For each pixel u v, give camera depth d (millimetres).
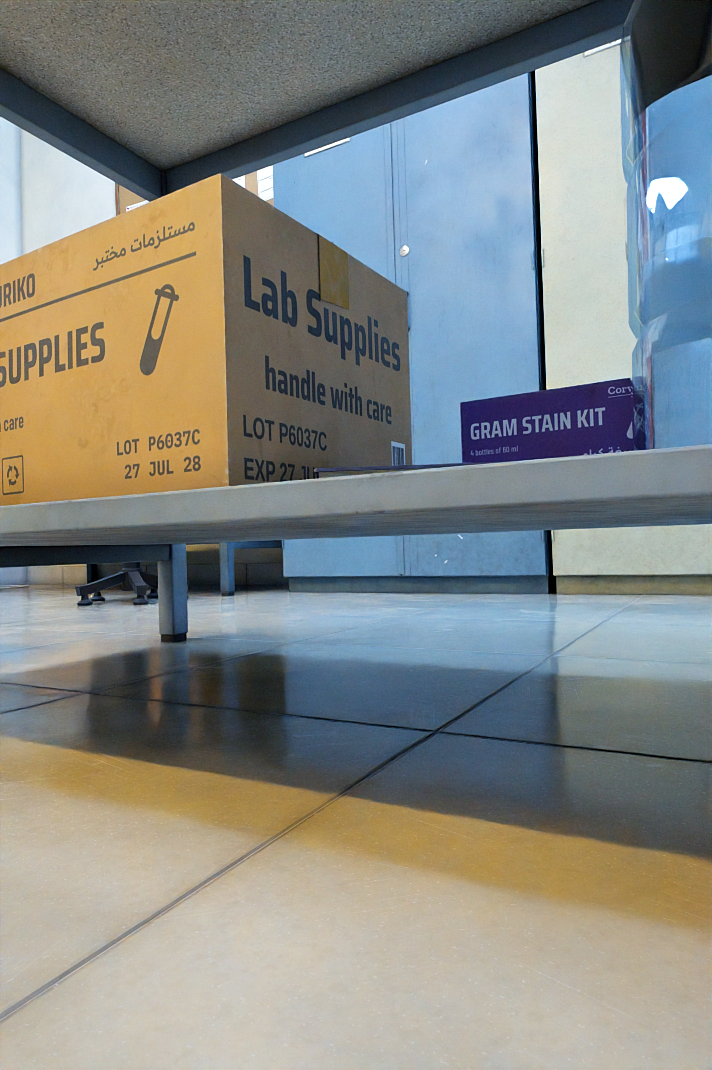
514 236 1983
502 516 366
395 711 615
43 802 413
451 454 2072
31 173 3747
